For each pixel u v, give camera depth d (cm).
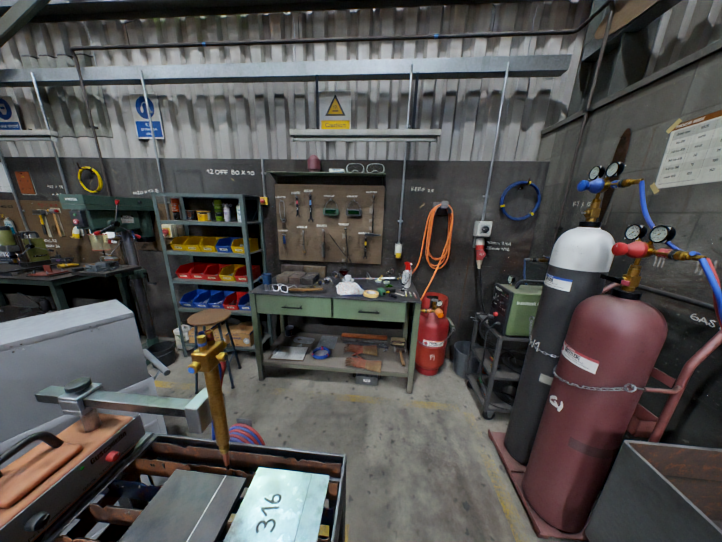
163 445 75.8
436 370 232.6
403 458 152.7
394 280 235.3
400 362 217.5
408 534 116.6
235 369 233.2
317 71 198.2
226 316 200.0
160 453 77.1
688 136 109.8
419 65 190.6
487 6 192.3
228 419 177.6
